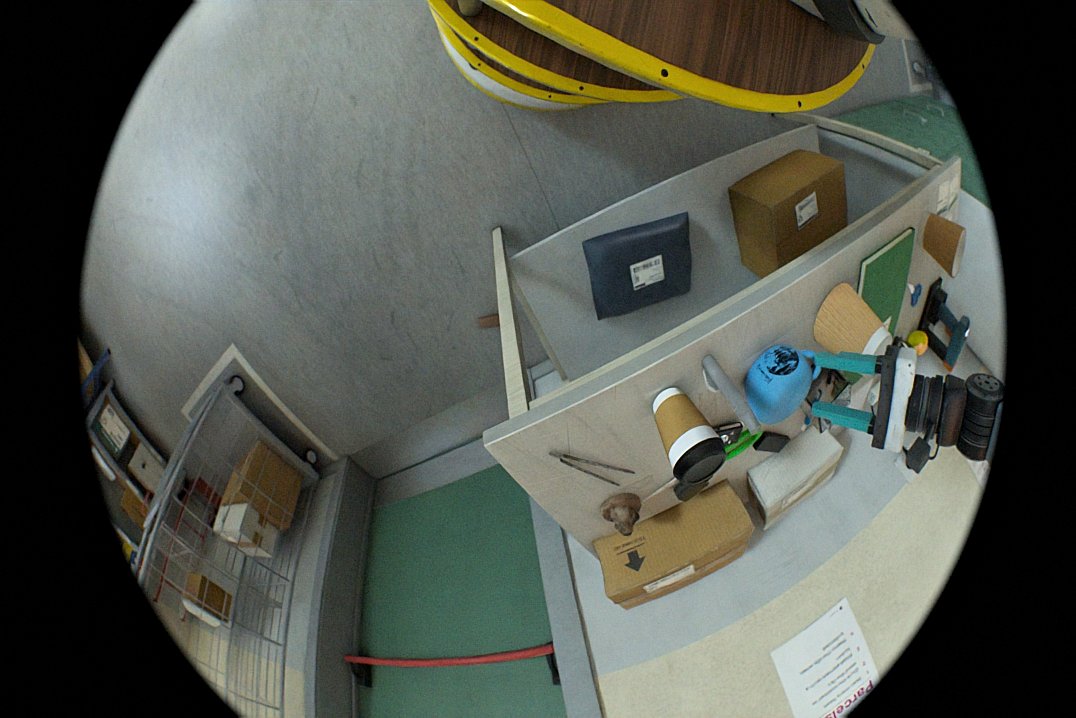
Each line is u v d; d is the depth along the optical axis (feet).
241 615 2.893
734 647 1.538
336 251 3.450
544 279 3.202
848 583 1.344
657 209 2.998
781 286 1.205
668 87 0.645
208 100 1.991
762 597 1.705
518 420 1.370
